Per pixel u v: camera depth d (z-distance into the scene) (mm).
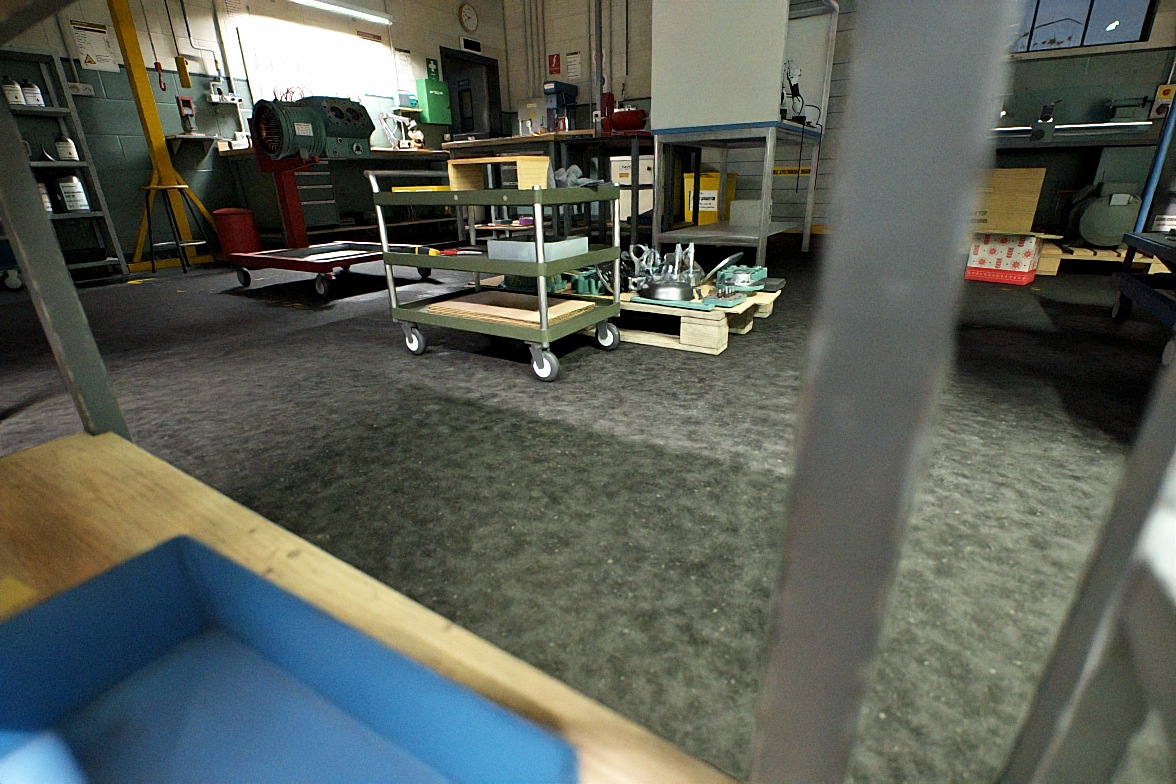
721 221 4382
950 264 155
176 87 4293
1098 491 1008
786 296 2716
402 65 5973
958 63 140
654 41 3118
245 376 1746
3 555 504
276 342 2125
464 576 833
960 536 895
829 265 173
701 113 3108
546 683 366
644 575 827
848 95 155
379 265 4111
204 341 2166
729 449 1203
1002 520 933
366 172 1724
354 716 338
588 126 6974
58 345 706
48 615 323
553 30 6797
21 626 312
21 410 1514
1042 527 911
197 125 4464
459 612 763
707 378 1631
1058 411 1351
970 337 1977
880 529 192
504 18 7103
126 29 3843
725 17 2877
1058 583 785
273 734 331
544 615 755
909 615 737
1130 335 1960
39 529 544
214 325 2420
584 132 4482
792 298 2669
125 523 551
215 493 603
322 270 2846
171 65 4238
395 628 414
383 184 6054
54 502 591
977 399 1434
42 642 322
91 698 349
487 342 2053
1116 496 207
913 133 150
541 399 1504
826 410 189
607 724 337
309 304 2802
